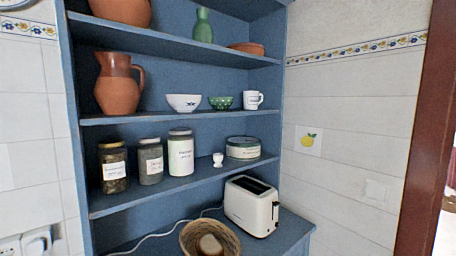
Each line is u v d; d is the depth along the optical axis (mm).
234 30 985
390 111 673
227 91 1003
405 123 644
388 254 714
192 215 945
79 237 680
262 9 881
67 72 404
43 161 595
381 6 673
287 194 1067
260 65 931
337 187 843
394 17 648
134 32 488
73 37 527
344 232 835
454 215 2365
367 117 730
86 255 467
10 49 524
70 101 413
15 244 547
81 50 602
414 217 642
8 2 504
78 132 429
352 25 750
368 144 735
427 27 583
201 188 970
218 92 966
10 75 530
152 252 714
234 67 993
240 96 1068
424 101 600
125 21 517
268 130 998
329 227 888
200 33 698
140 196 547
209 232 795
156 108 775
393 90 662
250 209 784
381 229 725
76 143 428
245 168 804
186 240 776
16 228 574
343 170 817
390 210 697
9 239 552
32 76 557
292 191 1038
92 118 453
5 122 534
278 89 924
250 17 967
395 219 688
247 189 834
